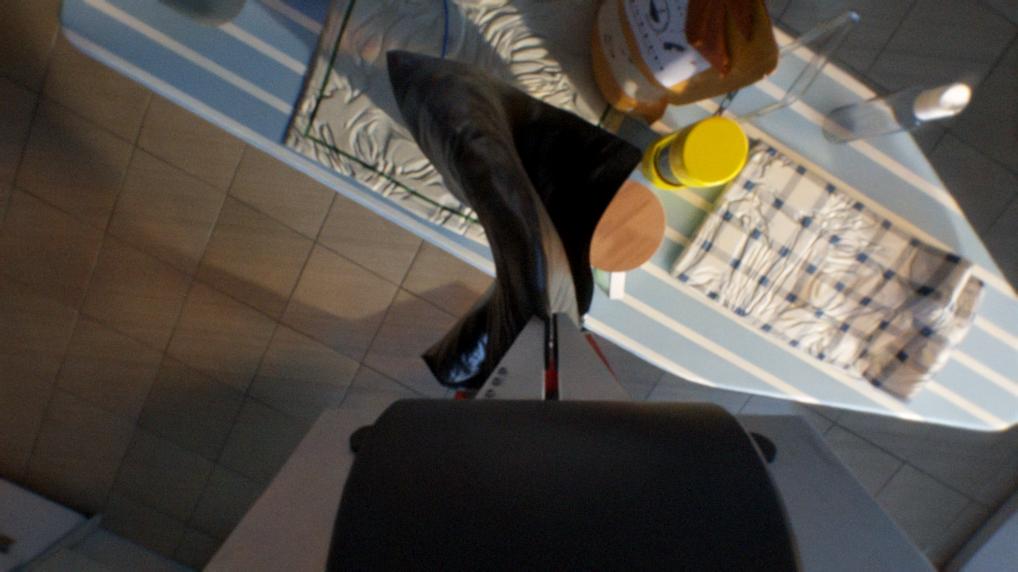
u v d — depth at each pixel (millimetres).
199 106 485
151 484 1609
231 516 1632
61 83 1311
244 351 1486
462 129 251
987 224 1343
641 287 519
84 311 1468
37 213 1398
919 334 501
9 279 1448
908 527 1581
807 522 58
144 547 1670
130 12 465
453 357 287
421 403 60
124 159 1356
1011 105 1269
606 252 385
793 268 502
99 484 1617
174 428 1557
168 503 1625
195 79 479
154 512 1635
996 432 1493
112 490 1621
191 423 1551
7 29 1281
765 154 477
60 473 1607
